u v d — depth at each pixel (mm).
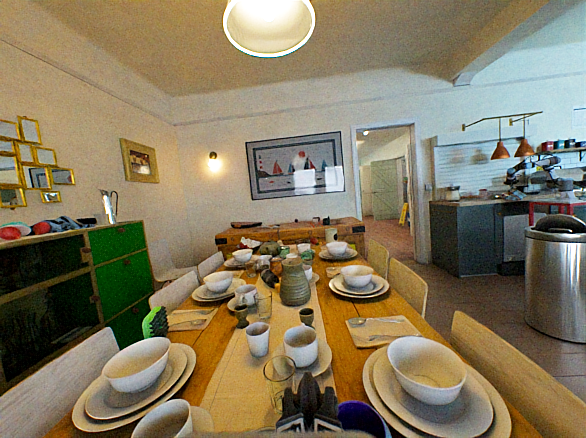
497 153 2609
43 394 541
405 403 438
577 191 2418
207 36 2065
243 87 3073
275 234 2611
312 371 537
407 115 3003
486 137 2810
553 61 2828
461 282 2518
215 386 538
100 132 2019
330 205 3190
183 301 1114
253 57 2443
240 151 3194
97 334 689
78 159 1799
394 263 1085
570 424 357
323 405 152
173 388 522
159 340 615
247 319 820
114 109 2197
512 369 464
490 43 2263
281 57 2493
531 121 2913
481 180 2968
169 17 1814
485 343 532
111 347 717
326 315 797
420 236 3142
